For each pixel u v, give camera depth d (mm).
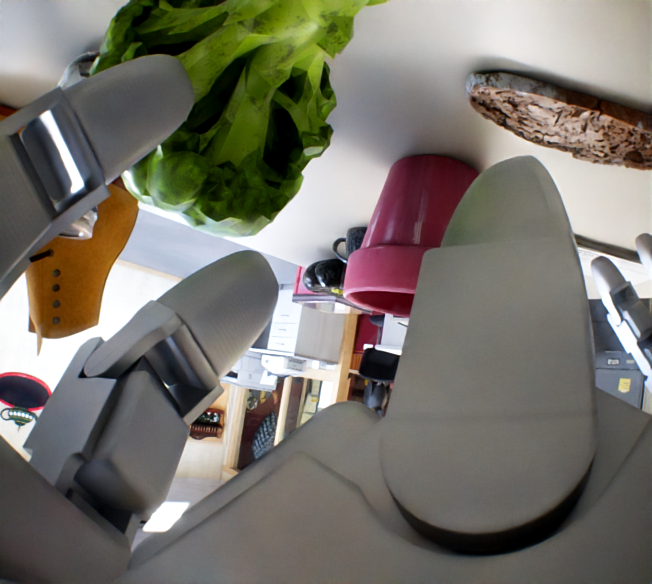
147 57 94
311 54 214
